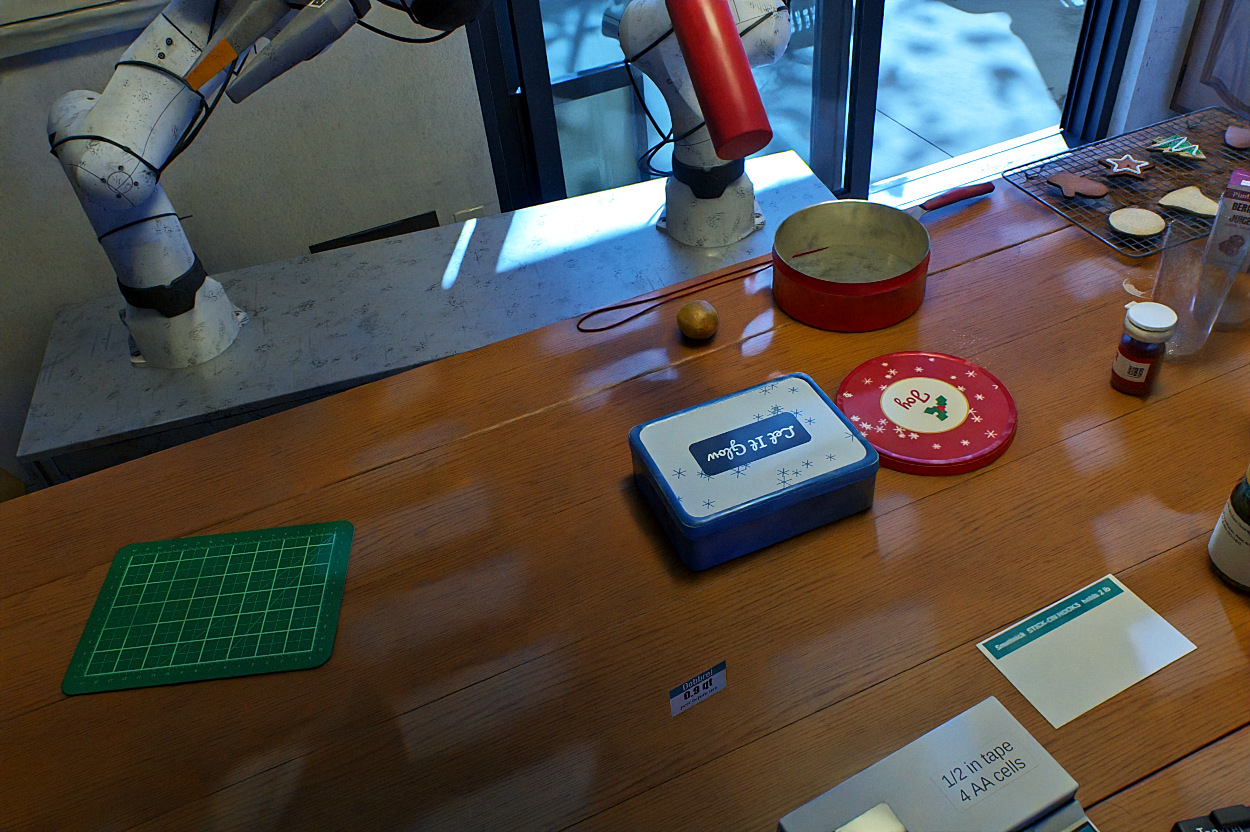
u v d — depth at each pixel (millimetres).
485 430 1104
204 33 1329
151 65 1317
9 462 2088
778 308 1224
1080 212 1324
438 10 1018
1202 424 1014
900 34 3686
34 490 2138
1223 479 957
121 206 1325
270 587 956
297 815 782
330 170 1999
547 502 1012
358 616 924
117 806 802
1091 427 1024
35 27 1623
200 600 952
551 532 981
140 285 1465
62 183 1814
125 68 1324
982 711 733
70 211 1847
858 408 1056
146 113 1324
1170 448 993
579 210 1805
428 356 1516
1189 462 977
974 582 892
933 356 1109
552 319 1560
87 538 1031
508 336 1537
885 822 677
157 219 1437
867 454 933
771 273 1281
